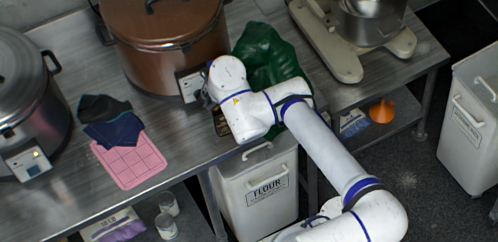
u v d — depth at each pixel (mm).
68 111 2319
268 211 2903
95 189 2265
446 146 3160
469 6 3795
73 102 2415
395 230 1573
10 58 2080
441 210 3304
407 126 3316
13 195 2246
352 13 2655
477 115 2780
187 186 3315
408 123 3301
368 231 1550
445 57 2946
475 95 2719
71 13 2462
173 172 2304
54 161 2307
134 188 2272
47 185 2266
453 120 2973
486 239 3243
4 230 2189
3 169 2185
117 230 2839
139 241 2893
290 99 1908
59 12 2466
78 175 2286
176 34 2148
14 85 2043
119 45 2225
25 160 2159
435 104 3579
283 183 2772
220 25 2278
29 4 2375
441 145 3198
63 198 2247
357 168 1699
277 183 2745
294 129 1862
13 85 2042
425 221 3275
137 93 2441
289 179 2775
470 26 3821
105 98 2387
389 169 3395
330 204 2170
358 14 2662
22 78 2060
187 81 2296
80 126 2372
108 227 2833
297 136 1854
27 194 2249
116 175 2288
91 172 2293
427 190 3350
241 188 2621
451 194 3345
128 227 2855
